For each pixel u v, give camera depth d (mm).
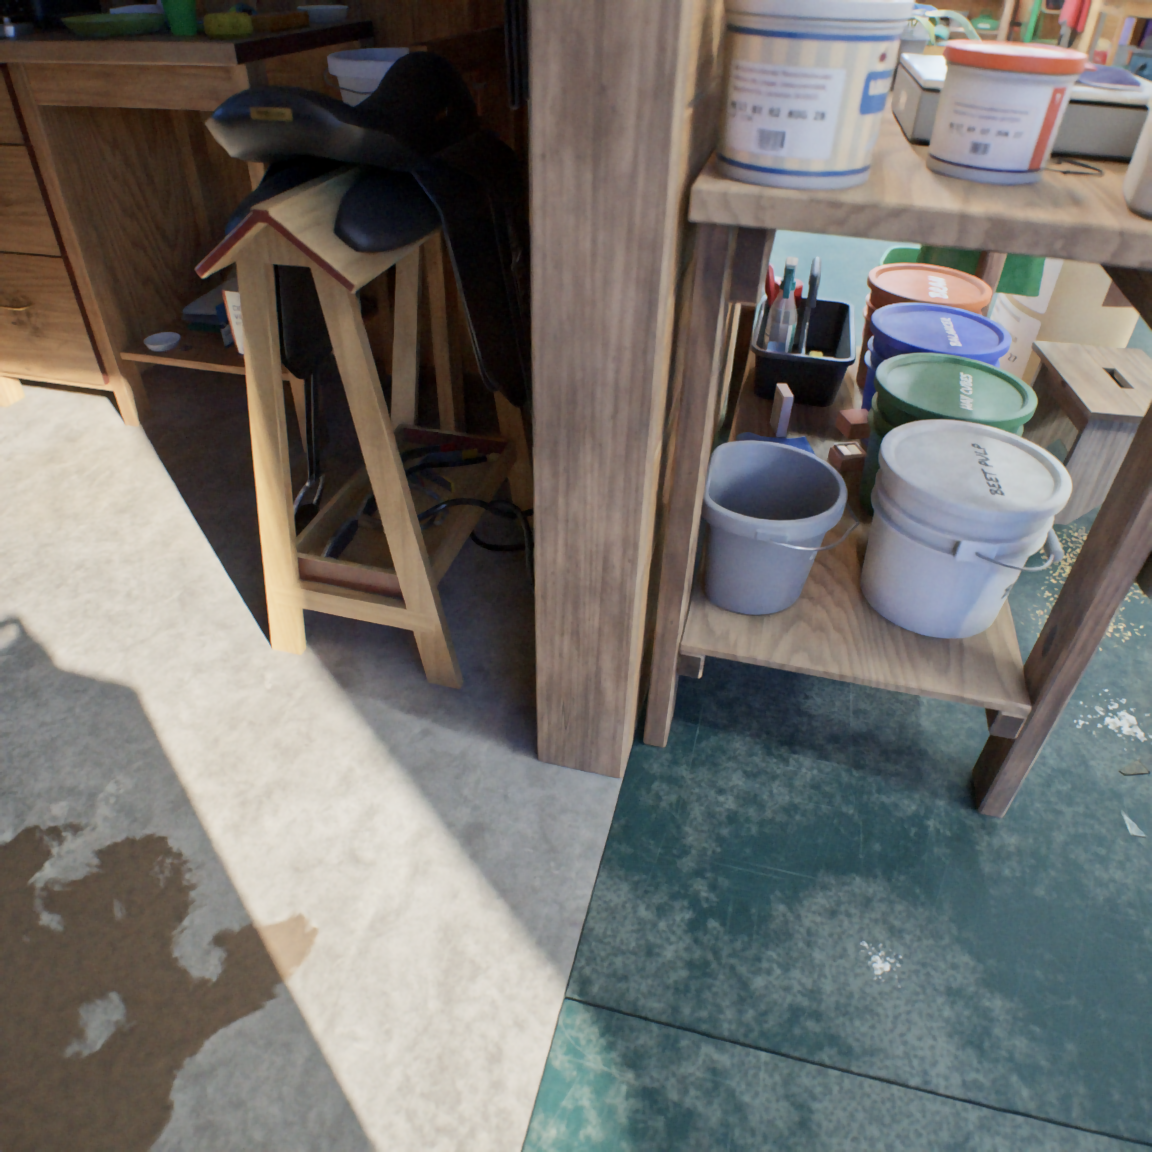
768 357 1739
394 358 1669
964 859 1190
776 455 1282
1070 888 1153
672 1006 1022
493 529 1830
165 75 1601
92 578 1673
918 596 1181
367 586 1385
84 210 1884
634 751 1343
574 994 1032
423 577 1306
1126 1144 896
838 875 1169
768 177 798
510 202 1339
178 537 1790
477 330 1238
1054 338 2070
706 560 1232
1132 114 918
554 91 737
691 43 731
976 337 1529
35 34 1698
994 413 1282
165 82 1609
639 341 859
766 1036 994
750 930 1102
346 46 1971
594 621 1111
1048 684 1077
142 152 2068
